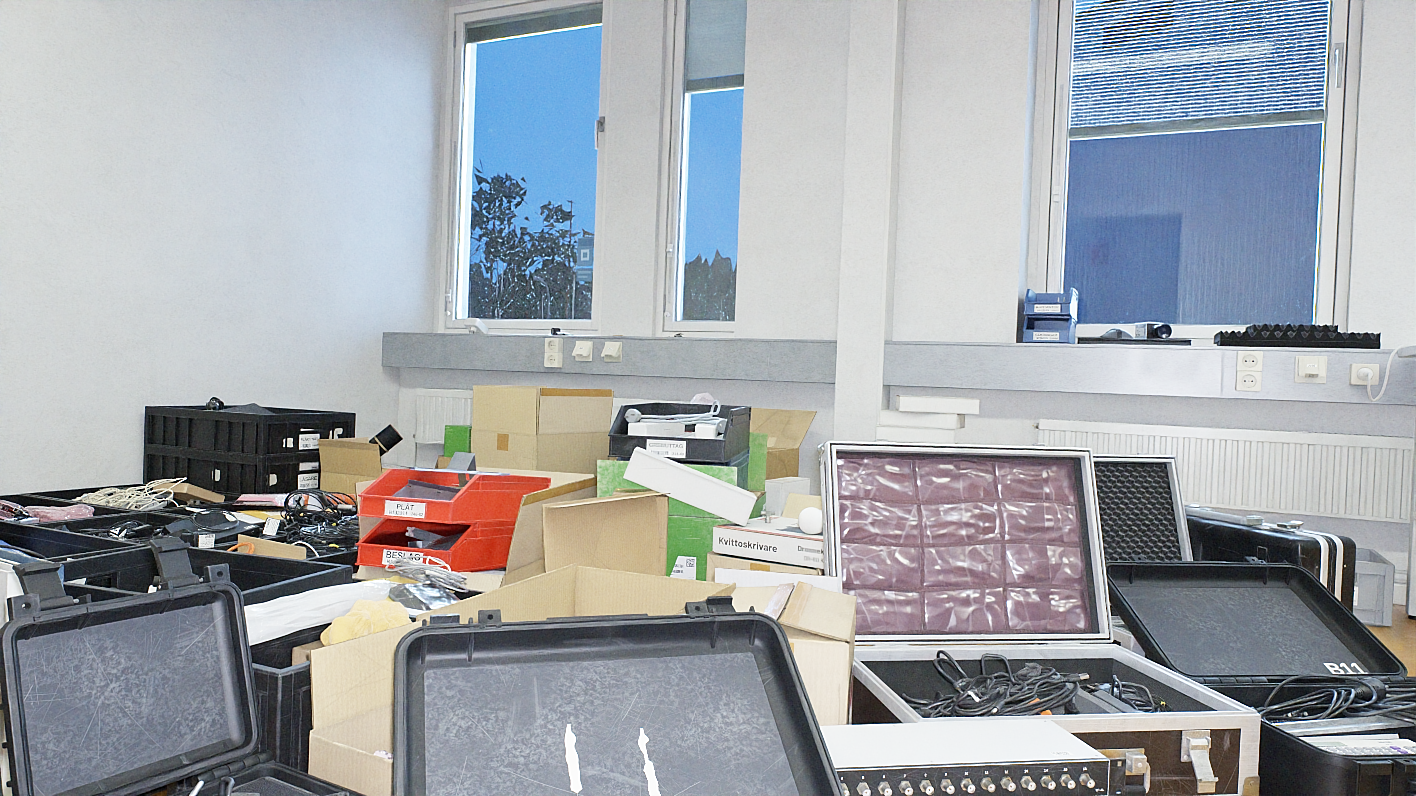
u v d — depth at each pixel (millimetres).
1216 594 1875
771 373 3608
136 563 1625
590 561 1987
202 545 2250
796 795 1038
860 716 1501
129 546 2135
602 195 4347
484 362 4197
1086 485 1786
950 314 3437
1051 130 3496
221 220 3685
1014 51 3342
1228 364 2950
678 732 1067
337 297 4209
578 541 1962
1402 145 3013
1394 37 3023
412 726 998
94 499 3068
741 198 3794
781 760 1068
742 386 3791
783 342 3591
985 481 1783
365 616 1324
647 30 4197
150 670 1059
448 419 4309
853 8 3466
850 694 1335
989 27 3379
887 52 3412
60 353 3173
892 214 3459
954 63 3432
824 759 1038
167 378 3514
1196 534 2199
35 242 3090
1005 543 1762
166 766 1045
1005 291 3354
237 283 3759
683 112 4190
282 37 3898
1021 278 3395
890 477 1756
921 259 3482
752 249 3773
